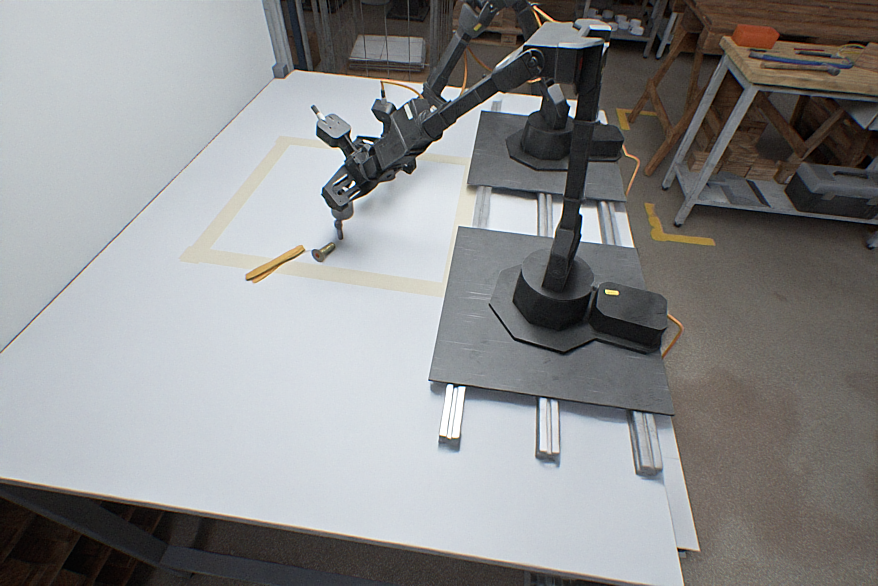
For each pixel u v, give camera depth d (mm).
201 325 779
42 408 662
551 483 625
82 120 812
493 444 659
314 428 662
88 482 596
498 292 806
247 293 834
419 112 647
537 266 752
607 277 859
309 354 749
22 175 721
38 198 751
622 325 727
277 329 781
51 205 775
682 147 2528
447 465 635
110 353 732
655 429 656
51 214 777
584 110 529
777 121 2869
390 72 2848
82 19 787
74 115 795
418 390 714
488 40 4314
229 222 968
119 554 1192
